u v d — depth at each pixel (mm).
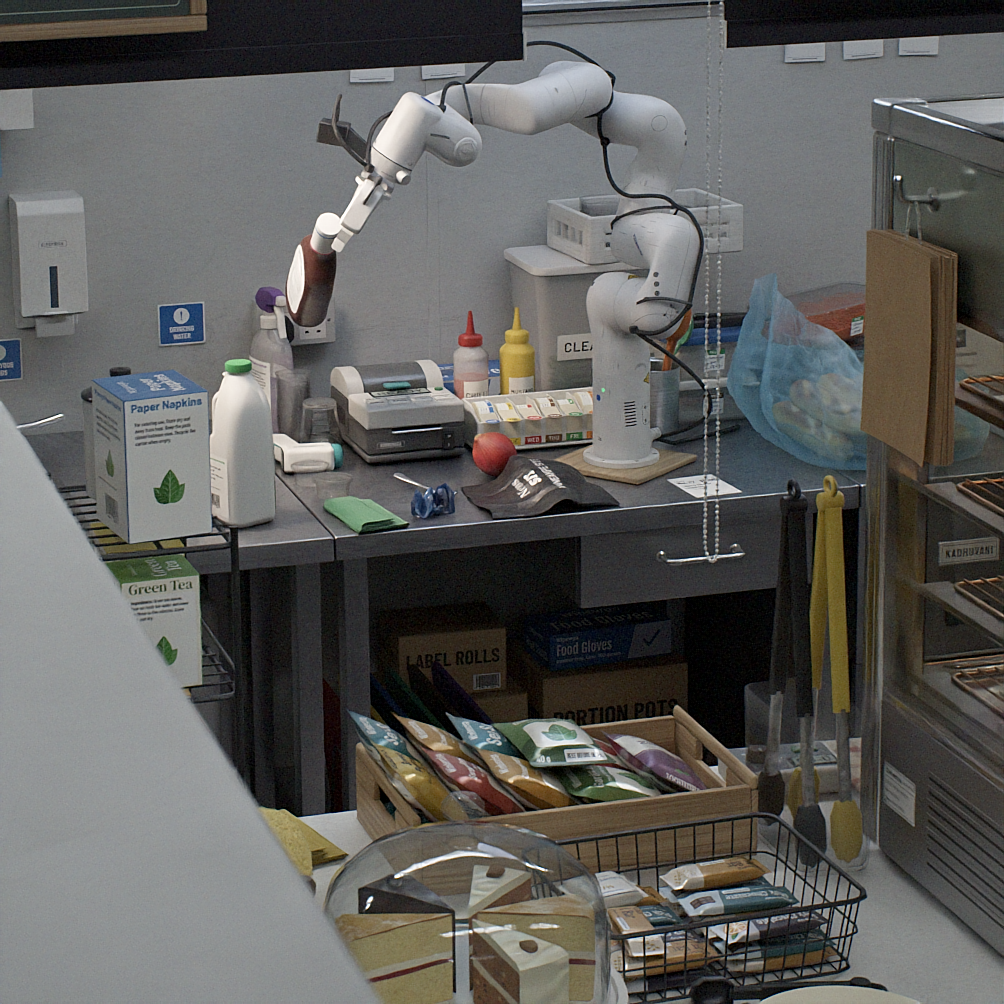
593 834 3137
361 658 4491
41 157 4961
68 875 621
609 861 3148
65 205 4888
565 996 2555
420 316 5198
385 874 3167
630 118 4631
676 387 4898
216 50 2775
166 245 5050
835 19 2932
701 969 2886
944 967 2912
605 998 2636
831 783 3352
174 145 5017
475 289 5215
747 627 5136
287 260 5112
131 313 5059
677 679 5175
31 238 4878
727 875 3023
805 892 3096
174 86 4996
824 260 5381
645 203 4663
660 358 4960
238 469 4428
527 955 2540
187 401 2695
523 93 4553
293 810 5101
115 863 627
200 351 5105
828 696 4717
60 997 564
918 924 3012
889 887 3104
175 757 687
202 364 5111
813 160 5334
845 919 3028
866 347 3013
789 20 2920
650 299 4592
